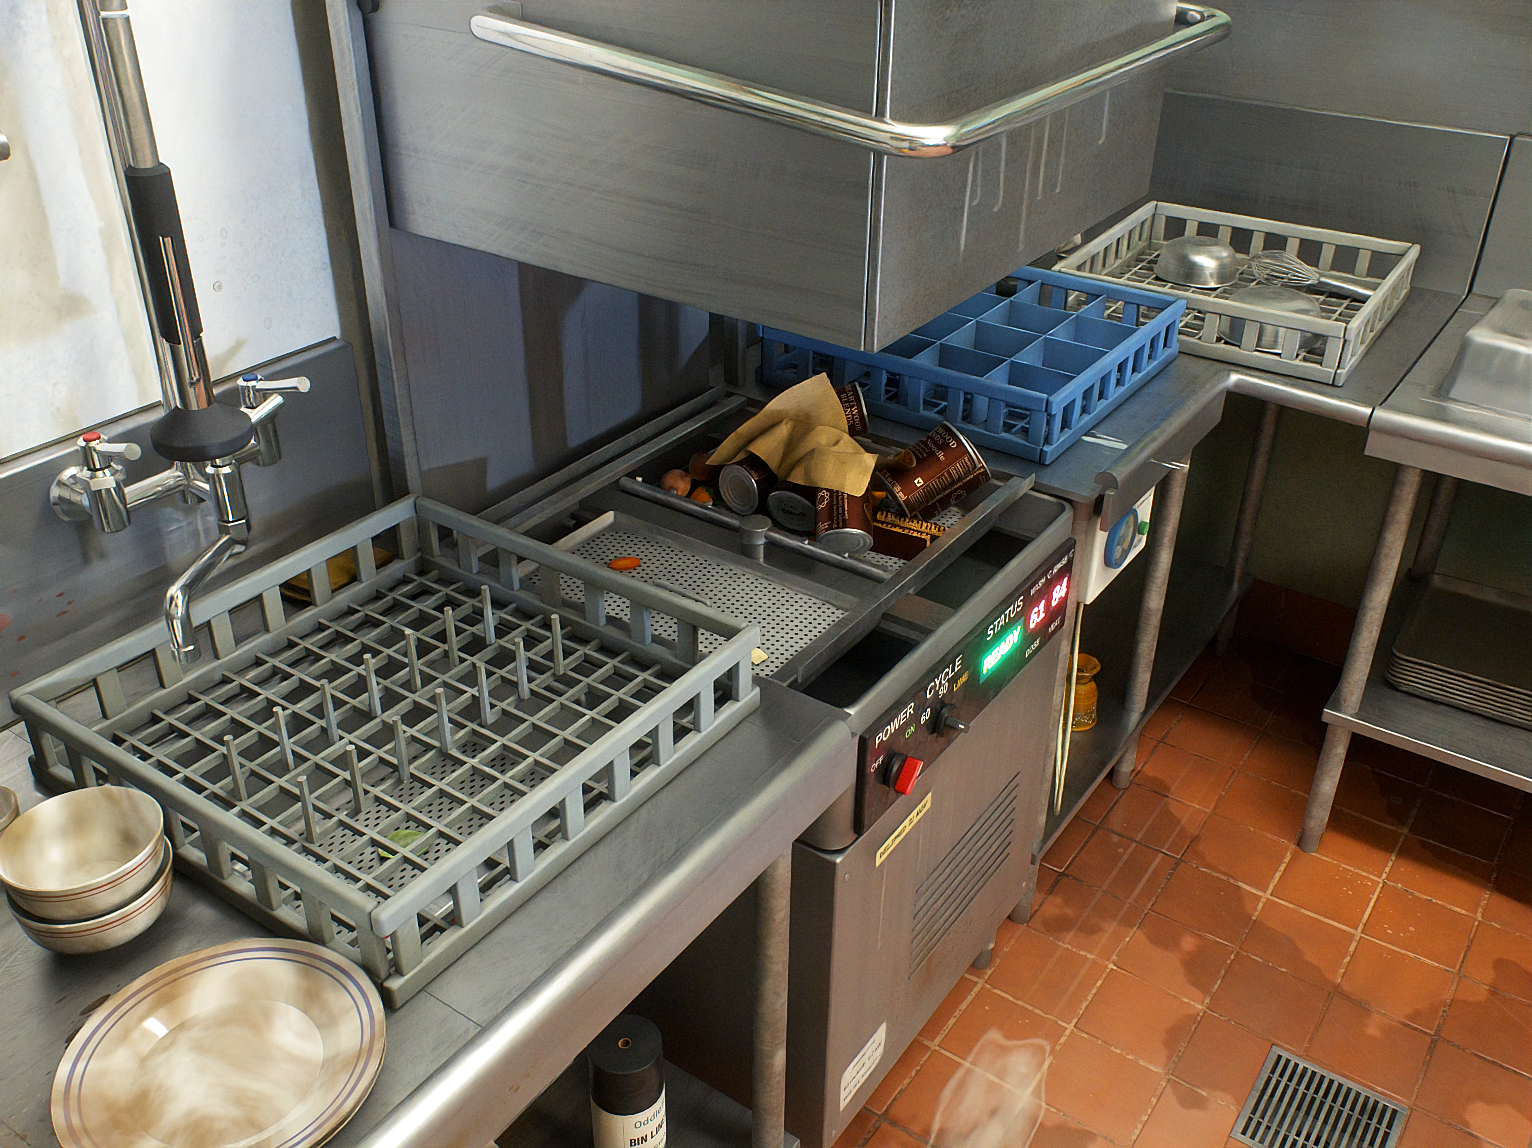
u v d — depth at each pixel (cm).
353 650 153.2
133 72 97.0
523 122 135.3
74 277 136.5
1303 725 289.3
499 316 175.4
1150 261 272.1
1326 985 228.8
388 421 162.8
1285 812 265.5
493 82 135.4
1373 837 259.9
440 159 143.9
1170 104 275.3
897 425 206.9
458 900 113.5
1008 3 124.1
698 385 216.0
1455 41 246.5
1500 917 242.5
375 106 146.1
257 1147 97.2
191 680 145.2
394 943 108.8
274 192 152.2
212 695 144.7
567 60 123.7
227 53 142.8
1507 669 241.5
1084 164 149.2
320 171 156.3
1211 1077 212.5
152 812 117.1
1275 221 263.8
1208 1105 208.1
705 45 119.8
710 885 125.2
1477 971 231.7
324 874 109.6
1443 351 235.1
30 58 127.0
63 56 129.4
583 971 112.3
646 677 148.4
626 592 148.8
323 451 164.7
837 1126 182.7
